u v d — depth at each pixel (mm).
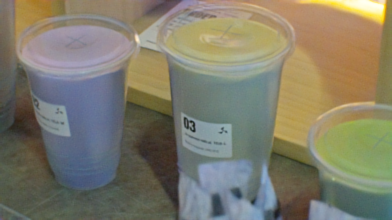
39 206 810
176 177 844
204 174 388
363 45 997
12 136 896
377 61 970
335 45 997
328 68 959
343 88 928
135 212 804
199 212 384
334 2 1077
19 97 951
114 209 807
